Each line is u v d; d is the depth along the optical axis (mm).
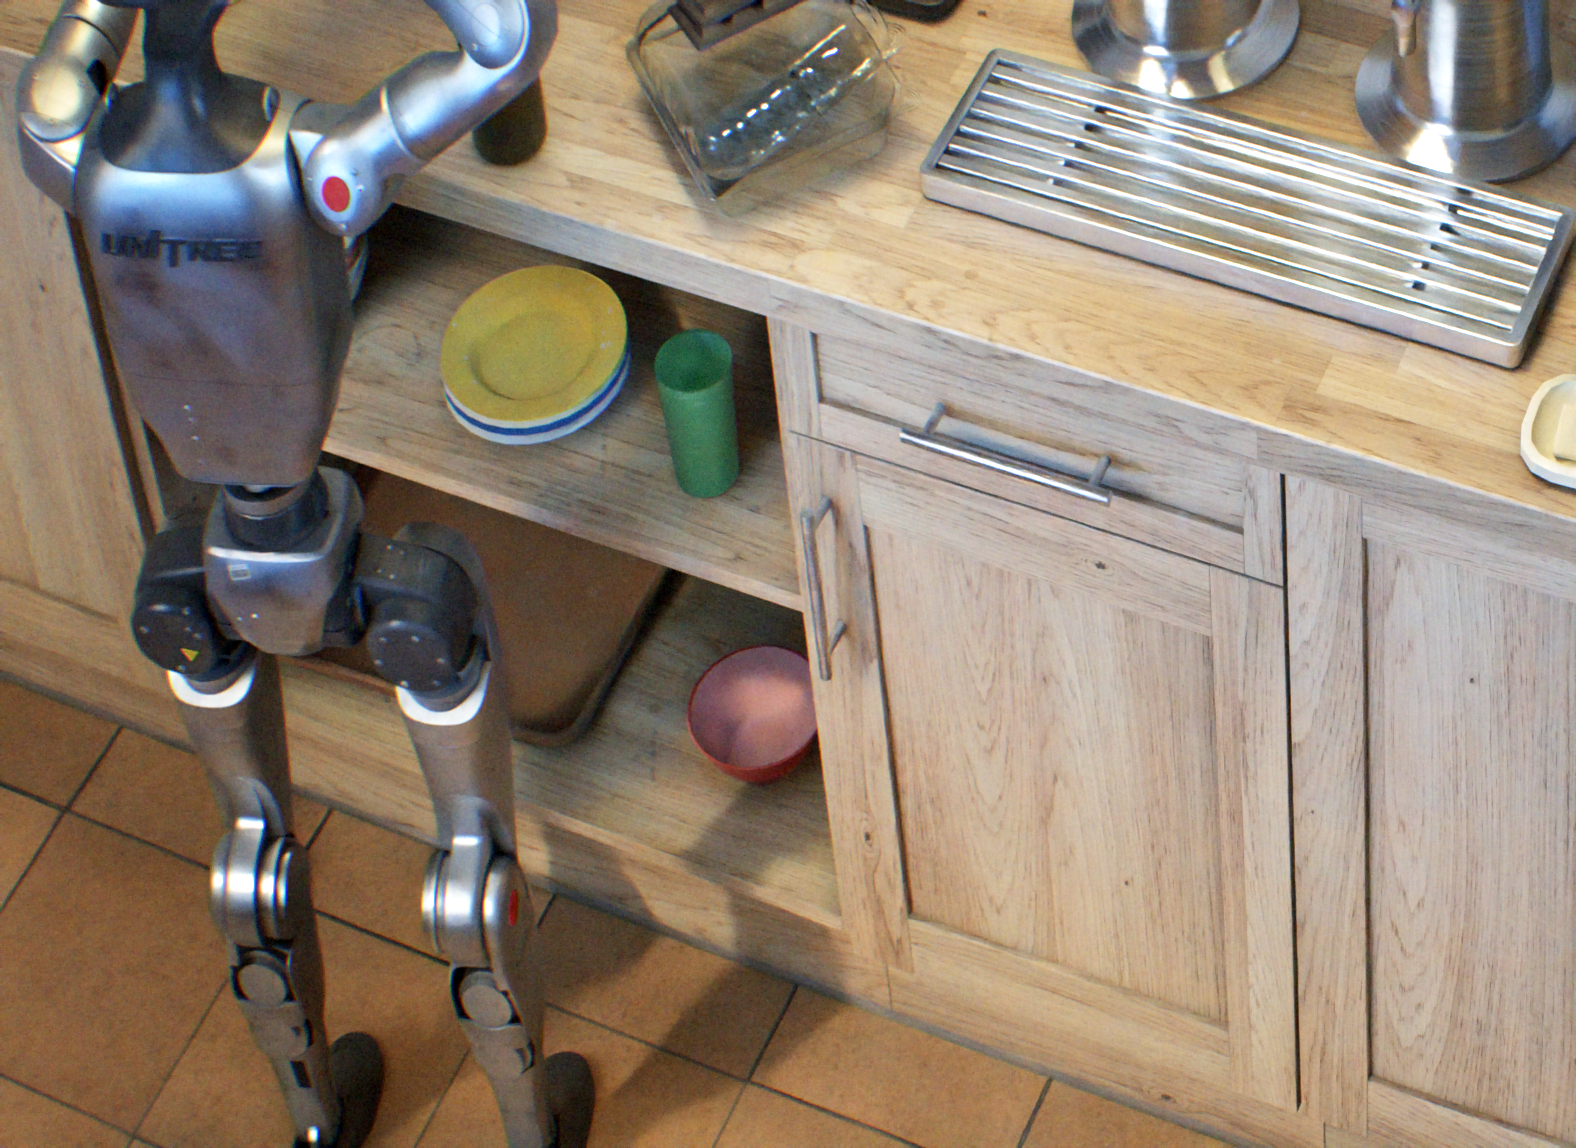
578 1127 3744
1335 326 3117
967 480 3269
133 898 3954
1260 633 3241
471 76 2894
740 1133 3771
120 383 3684
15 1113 3769
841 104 3297
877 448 3288
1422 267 3138
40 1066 3808
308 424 3058
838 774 3564
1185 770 3389
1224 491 3172
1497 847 3295
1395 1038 3493
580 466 3596
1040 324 3118
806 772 3842
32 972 3887
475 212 3247
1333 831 3350
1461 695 3205
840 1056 3834
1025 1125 3781
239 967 3525
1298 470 3057
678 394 3483
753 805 3813
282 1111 3779
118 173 2914
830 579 3409
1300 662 3243
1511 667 3165
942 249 3177
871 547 3376
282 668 3929
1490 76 3206
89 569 3866
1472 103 3220
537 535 4050
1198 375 3079
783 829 3794
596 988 3886
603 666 3929
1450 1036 3462
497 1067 3562
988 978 3656
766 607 3988
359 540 3233
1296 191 3187
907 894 3638
